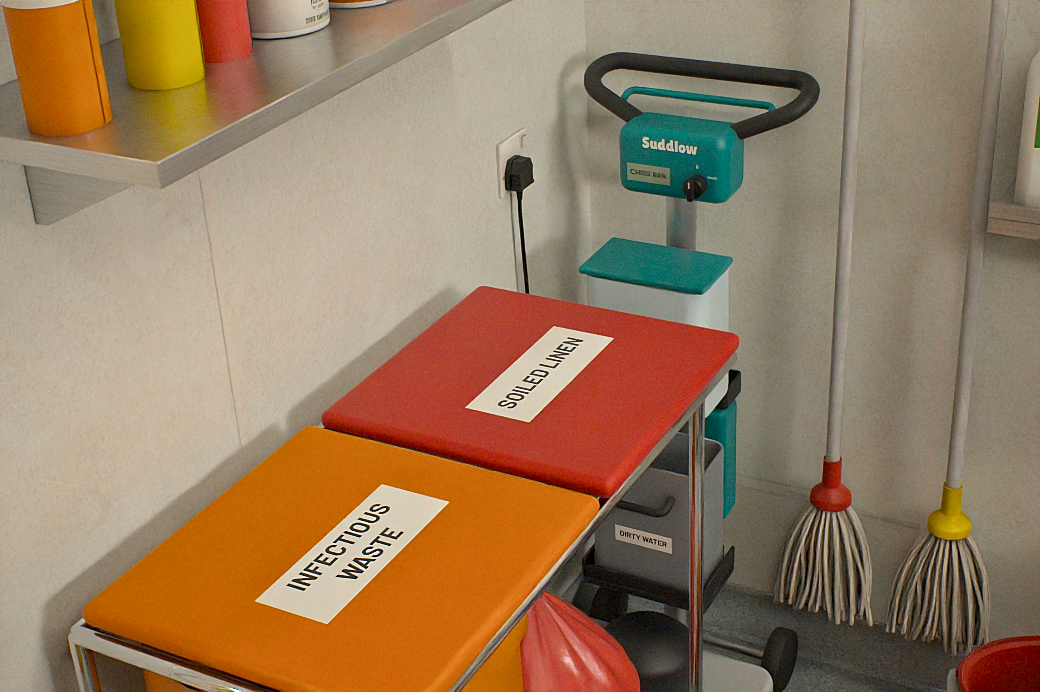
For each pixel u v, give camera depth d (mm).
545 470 1780
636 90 2416
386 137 2050
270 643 1517
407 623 1534
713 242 2576
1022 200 2135
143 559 1656
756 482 2747
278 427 1951
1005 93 2235
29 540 1591
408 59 2063
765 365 2632
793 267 2524
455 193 2241
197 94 1391
